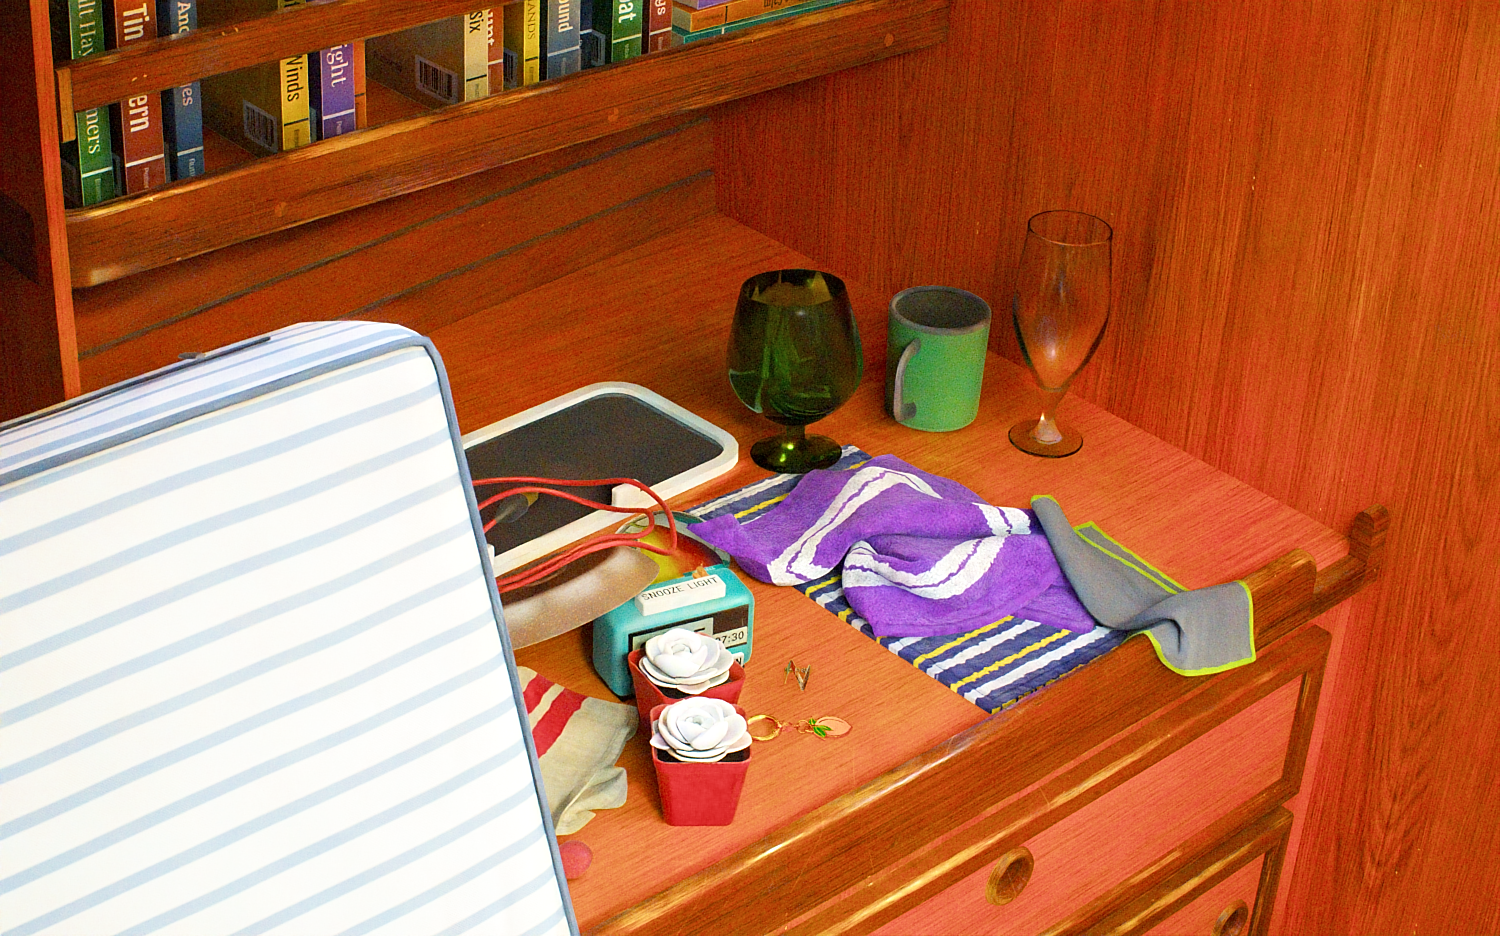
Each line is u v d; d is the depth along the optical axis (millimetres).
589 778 1448
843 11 1845
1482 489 1663
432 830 1066
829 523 1699
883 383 1953
